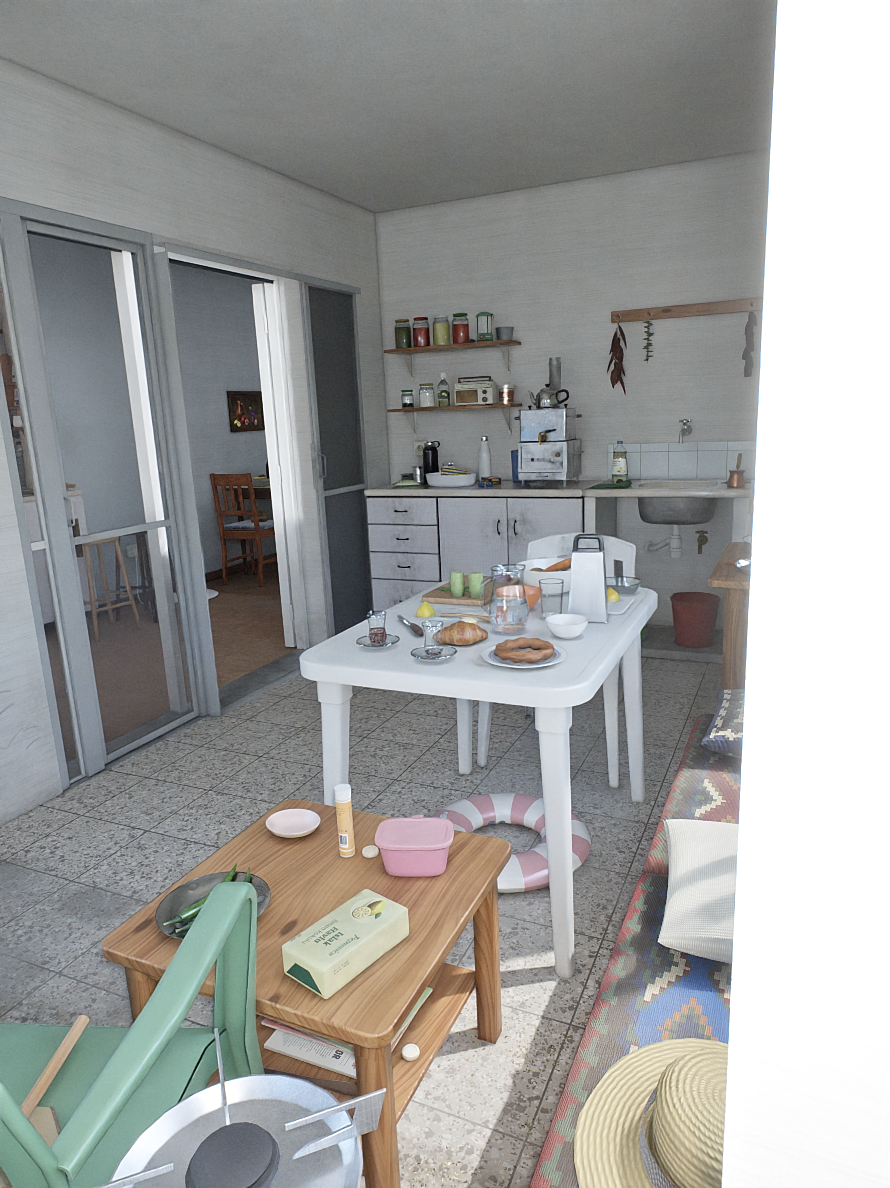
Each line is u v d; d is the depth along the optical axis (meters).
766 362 0.247
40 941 2.043
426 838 1.484
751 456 4.093
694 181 3.921
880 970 0.275
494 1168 1.377
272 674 4.078
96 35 2.385
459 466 4.791
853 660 0.256
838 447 0.244
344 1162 0.635
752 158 3.797
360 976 1.230
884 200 0.225
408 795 2.734
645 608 2.261
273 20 2.342
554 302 4.336
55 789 2.842
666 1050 1.060
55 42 2.416
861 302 0.233
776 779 0.275
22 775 2.717
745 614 3.069
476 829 2.493
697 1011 1.135
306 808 1.766
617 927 1.997
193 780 2.922
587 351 4.322
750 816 0.282
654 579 4.453
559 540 3.144
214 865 1.556
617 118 3.274
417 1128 1.461
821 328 0.239
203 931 1.019
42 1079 1.070
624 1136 0.936
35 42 2.411
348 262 4.414
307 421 4.177
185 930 1.340
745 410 4.061
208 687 3.524
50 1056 1.131
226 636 4.855
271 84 2.790
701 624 4.052
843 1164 0.297
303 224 4.011
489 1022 1.640
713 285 3.991
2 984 1.890
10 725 2.664
